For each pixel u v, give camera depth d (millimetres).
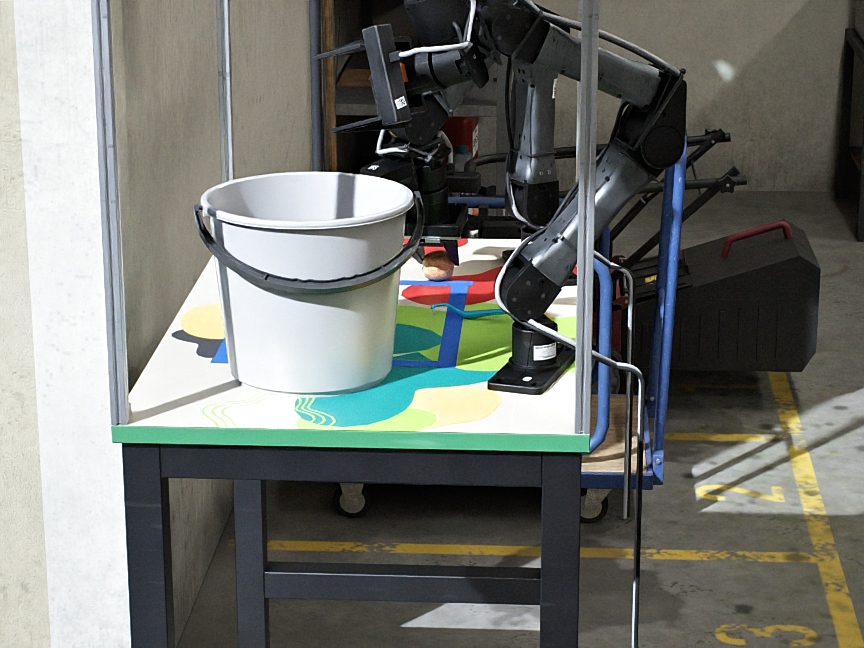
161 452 2751
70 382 3494
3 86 3358
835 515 4564
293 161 5539
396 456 2732
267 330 2803
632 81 2821
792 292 5096
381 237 2792
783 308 5108
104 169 2637
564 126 7282
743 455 4905
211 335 3091
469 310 3205
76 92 3353
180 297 3949
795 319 5115
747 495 4673
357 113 6104
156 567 2798
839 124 7219
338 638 4002
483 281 3352
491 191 6684
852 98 7191
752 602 4148
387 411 2781
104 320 3459
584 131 2584
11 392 3506
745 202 7147
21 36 3333
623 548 4399
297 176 2984
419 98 2842
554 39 2774
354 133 7101
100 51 2599
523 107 3310
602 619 4078
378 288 2817
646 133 2826
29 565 3594
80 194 3401
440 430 2713
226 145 3560
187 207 4006
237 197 2945
